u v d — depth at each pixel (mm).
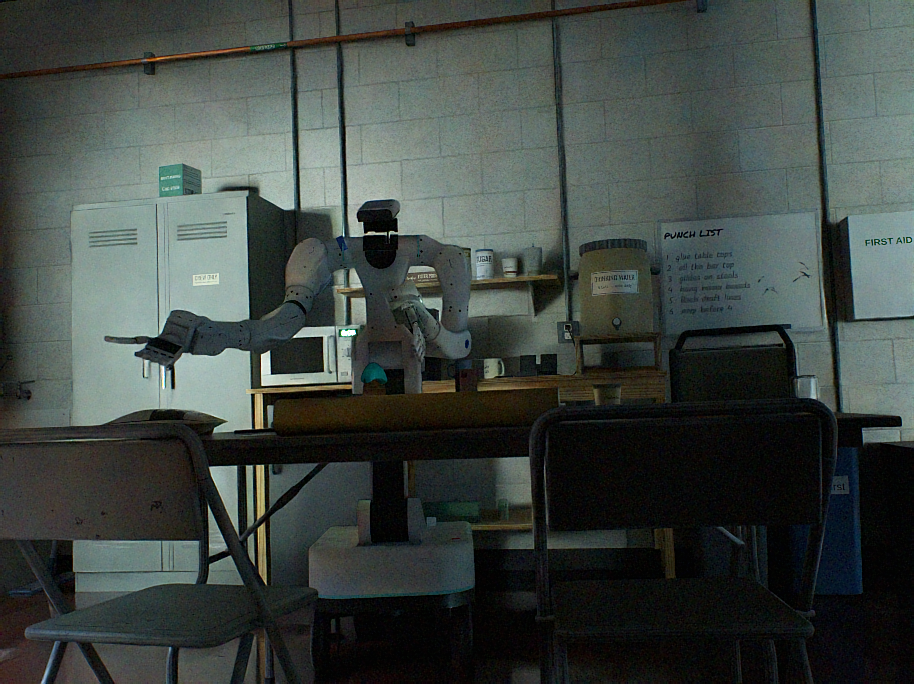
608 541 4168
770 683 1811
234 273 4096
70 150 4804
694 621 1380
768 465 1293
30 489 1463
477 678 2591
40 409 4738
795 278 4081
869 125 4078
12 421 4758
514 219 4345
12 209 4844
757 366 2183
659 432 1297
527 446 1895
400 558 2668
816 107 4124
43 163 4828
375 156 4493
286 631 3237
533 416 1974
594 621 1403
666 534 3600
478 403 1986
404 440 1886
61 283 4763
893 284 3873
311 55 4590
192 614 1569
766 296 4099
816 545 1374
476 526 3732
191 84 4701
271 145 4598
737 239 4138
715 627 1346
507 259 4148
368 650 2938
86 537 1444
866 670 2533
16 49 4901
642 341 4056
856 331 4031
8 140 4875
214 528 4034
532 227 4326
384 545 2856
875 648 2743
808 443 1285
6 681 2767
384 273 2839
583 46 4338
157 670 2811
